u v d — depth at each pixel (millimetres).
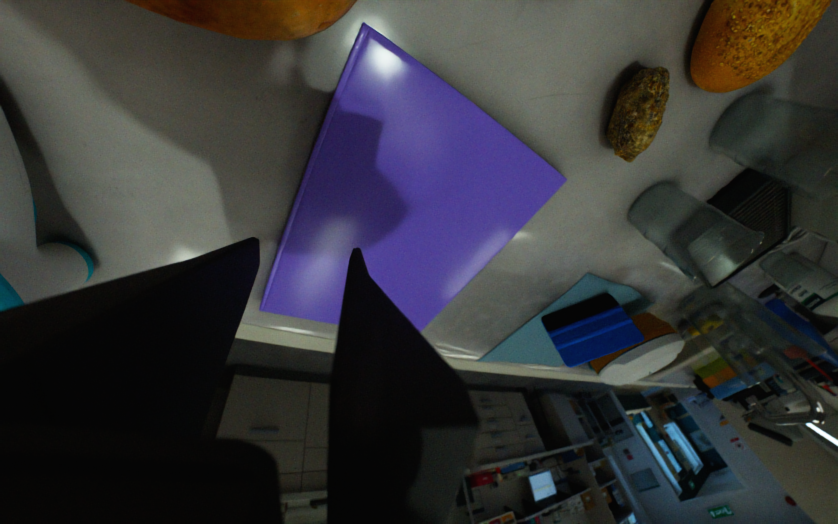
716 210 243
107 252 165
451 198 180
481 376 3106
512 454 2747
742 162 224
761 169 219
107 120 117
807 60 162
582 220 236
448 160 161
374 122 138
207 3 66
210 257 71
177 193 150
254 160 147
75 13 89
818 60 163
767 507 3131
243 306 88
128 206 148
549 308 336
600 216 237
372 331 50
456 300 283
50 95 104
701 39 133
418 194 173
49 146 117
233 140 138
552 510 3005
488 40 129
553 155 183
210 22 73
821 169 207
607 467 3982
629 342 287
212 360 73
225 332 78
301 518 1855
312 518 1893
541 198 196
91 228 151
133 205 148
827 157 205
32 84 99
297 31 85
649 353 315
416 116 140
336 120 133
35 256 122
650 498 4224
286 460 1671
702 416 4079
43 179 126
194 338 64
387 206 175
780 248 371
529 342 400
